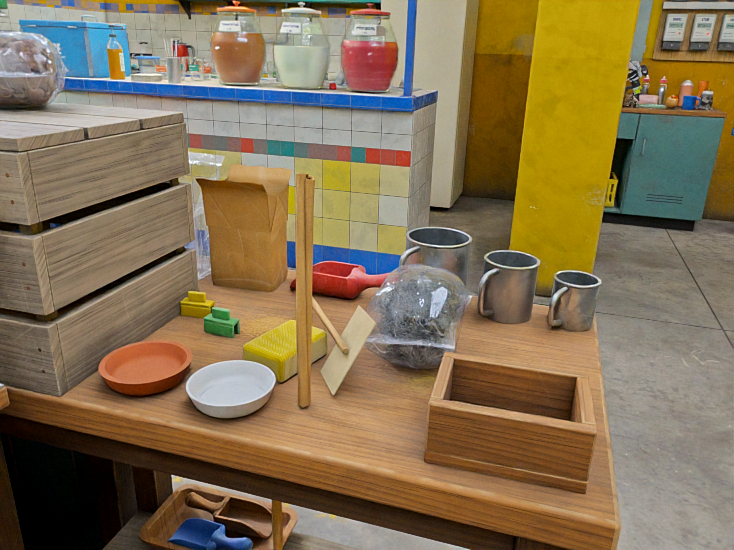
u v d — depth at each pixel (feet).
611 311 9.279
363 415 1.927
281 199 2.823
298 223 1.729
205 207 2.762
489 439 1.636
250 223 2.743
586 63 8.450
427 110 10.038
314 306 2.467
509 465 1.648
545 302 9.529
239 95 9.770
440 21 13.080
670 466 5.838
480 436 1.641
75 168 1.909
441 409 1.644
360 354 2.306
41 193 1.793
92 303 2.067
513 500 1.590
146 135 2.220
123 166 2.122
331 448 1.766
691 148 12.879
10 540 2.611
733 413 6.740
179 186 2.471
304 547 3.506
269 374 2.011
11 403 2.033
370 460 1.720
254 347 2.116
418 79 13.618
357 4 15.400
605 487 1.646
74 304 2.655
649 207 13.508
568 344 2.440
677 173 13.116
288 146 9.900
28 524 4.434
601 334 8.511
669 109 12.895
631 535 4.989
